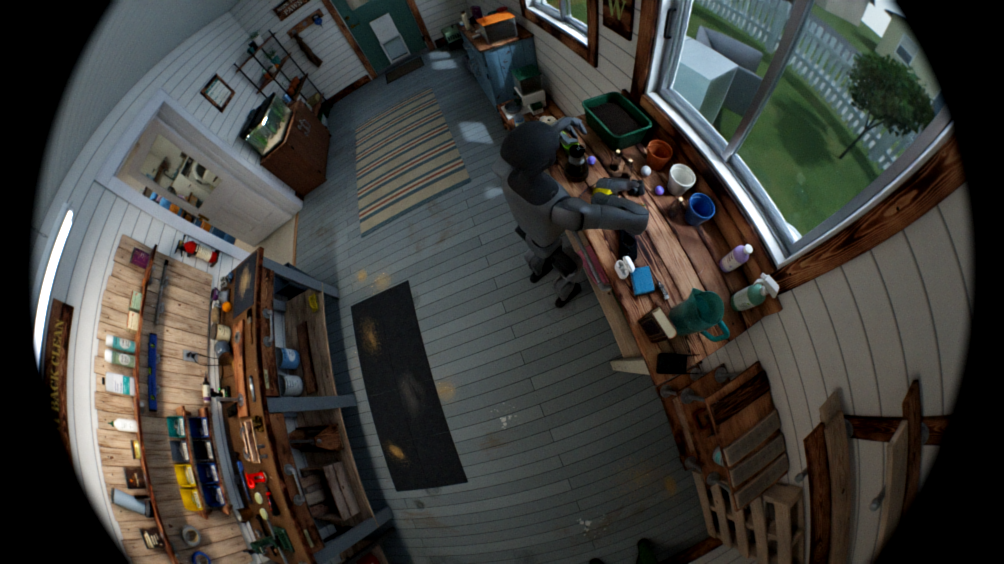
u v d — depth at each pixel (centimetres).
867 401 24.0
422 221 218.4
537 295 178.9
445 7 277.7
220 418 98.6
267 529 71.4
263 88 218.0
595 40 100.7
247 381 103.9
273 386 112.0
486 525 131.9
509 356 169.4
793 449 54.8
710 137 76.4
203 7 63.7
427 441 159.2
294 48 236.6
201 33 100.3
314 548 72.7
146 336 65.1
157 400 58.9
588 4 86.1
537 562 115.2
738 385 77.2
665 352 76.0
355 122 303.1
